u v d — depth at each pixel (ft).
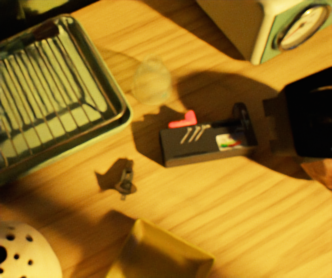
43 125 2.017
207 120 1.947
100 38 2.204
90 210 1.829
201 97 2.000
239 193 1.788
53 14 2.456
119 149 1.935
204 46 2.117
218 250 1.699
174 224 1.764
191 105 1.988
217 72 2.047
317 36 2.070
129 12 2.255
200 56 2.095
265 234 1.703
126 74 2.097
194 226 1.751
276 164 1.823
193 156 1.807
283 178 1.793
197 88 2.022
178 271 1.666
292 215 1.722
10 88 2.123
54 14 2.459
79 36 2.197
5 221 1.541
